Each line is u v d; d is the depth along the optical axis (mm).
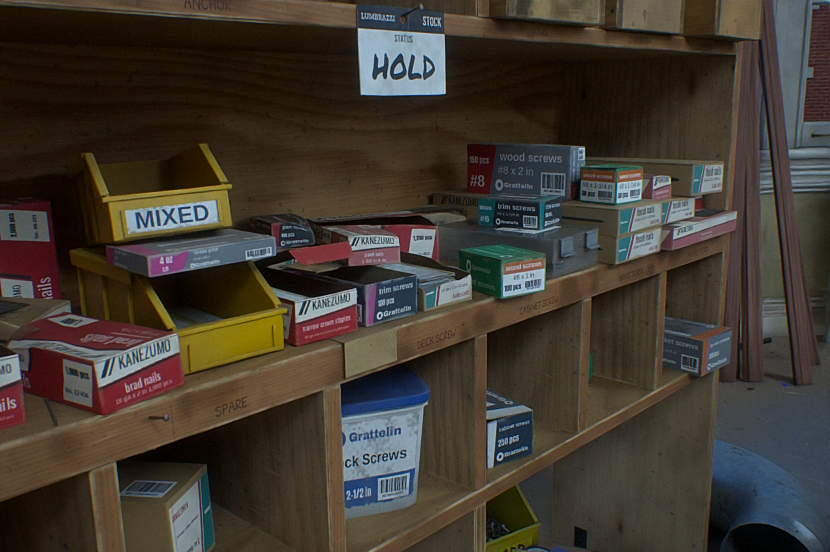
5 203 714
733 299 2429
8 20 543
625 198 1016
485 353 834
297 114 987
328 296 686
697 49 1090
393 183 1123
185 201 644
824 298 2776
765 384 2394
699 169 1126
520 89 1306
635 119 1309
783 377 2451
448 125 1191
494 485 877
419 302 781
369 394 796
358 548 750
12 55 741
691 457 1338
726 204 1230
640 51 1039
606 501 1469
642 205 1013
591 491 1488
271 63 949
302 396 661
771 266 2829
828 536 1331
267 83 949
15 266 708
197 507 712
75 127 792
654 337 1127
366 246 796
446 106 1182
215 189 654
